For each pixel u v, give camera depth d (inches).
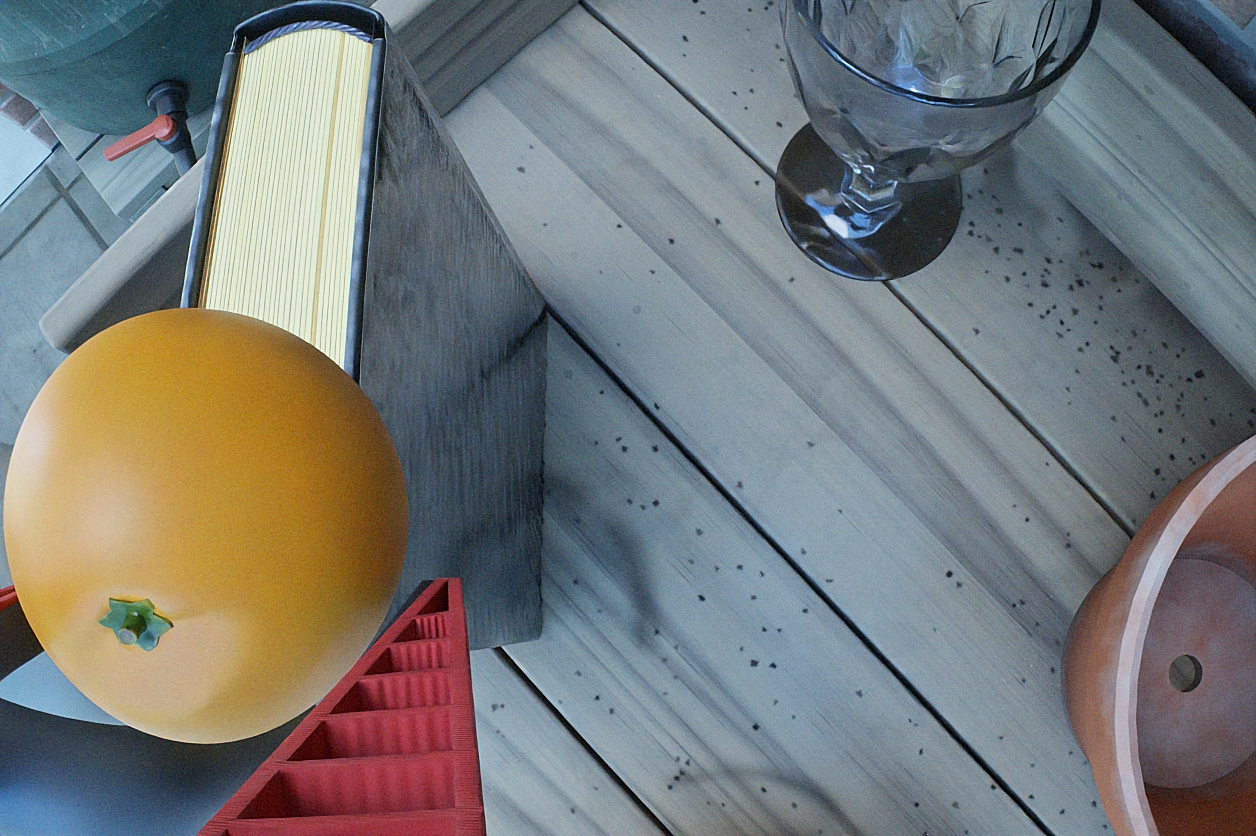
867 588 15.09
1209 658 14.16
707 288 16.08
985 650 14.78
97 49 32.89
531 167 16.68
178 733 4.24
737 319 15.95
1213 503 10.83
